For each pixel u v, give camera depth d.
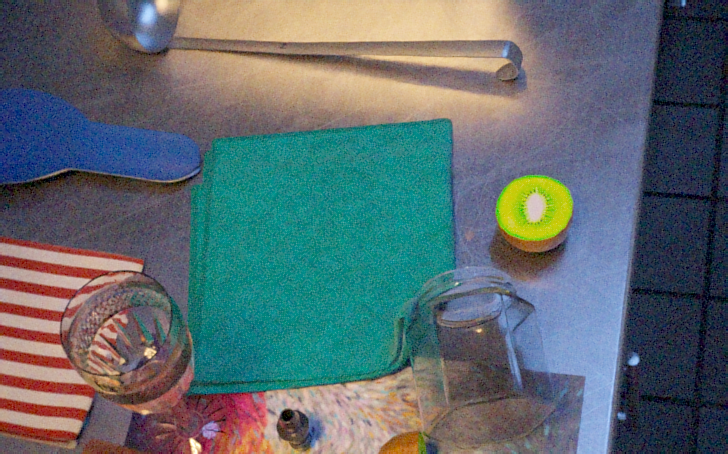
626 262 1.023
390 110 1.116
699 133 2.107
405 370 1.006
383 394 1.000
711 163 2.080
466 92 1.113
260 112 1.133
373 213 1.061
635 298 1.995
